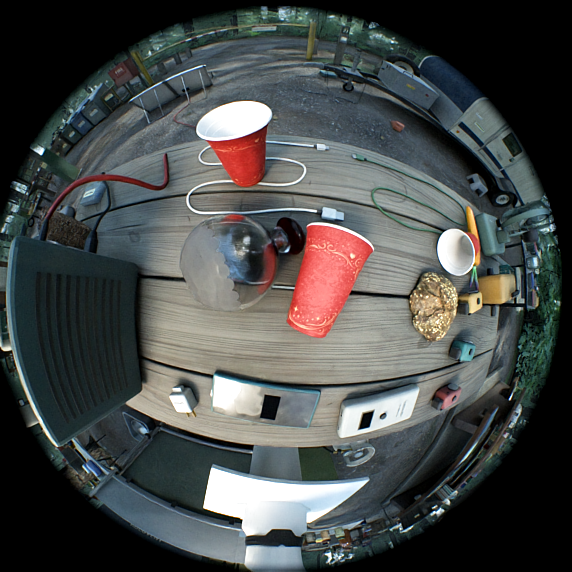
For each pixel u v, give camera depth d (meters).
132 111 1.134
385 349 0.219
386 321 0.220
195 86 1.020
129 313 0.194
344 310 0.221
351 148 0.229
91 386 0.102
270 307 0.222
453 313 0.183
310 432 0.216
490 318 0.216
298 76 1.106
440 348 0.218
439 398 0.195
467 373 0.214
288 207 0.226
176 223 0.227
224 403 0.208
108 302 0.152
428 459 0.856
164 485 0.365
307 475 0.673
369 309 0.221
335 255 0.154
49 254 0.058
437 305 0.184
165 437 0.782
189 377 0.220
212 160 0.229
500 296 0.141
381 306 0.221
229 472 0.187
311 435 0.216
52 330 0.062
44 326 0.052
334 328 0.221
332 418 0.217
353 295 0.222
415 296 0.208
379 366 0.218
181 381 0.220
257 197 0.227
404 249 0.223
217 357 0.221
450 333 0.218
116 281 0.166
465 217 0.223
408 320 0.220
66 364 0.073
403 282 0.222
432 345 0.218
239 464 0.718
